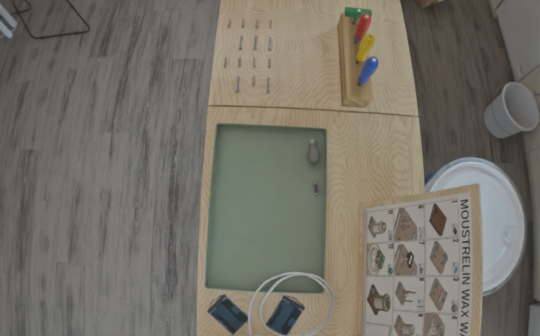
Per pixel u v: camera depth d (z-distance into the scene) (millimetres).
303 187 914
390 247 805
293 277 861
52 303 1592
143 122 1843
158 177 1778
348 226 898
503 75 2023
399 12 1065
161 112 1859
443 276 671
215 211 891
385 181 929
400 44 1033
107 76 1902
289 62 999
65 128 1820
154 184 1769
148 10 2017
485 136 1908
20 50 1938
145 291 1643
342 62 963
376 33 1038
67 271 1639
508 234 1016
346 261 877
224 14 1032
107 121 1838
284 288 854
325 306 849
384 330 768
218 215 889
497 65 2039
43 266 1635
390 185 927
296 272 856
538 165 1698
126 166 1784
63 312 1585
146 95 1880
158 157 1802
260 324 834
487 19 2133
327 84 987
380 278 812
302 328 835
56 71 1904
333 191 918
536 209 1699
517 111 1844
